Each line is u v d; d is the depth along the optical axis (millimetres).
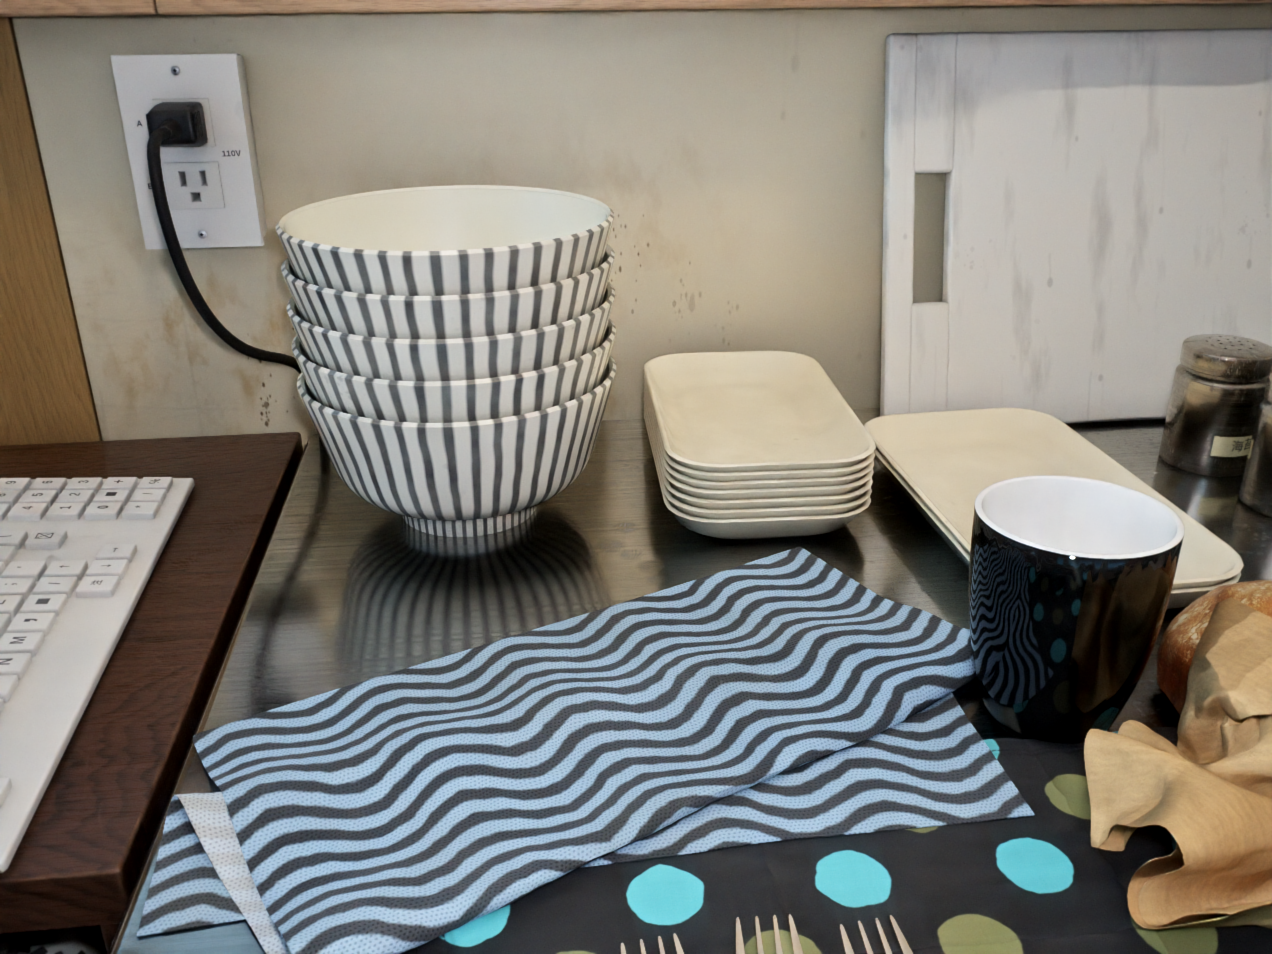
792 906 415
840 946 397
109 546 649
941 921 408
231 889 423
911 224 798
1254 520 701
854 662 548
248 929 408
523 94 772
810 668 545
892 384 820
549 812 457
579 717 510
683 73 778
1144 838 446
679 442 711
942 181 829
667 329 852
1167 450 778
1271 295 838
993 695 505
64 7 684
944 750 495
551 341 608
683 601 614
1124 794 435
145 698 538
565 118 781
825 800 466
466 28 751
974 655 513
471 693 537
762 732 503
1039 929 404
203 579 642
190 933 407
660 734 504
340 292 585
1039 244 811
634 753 491
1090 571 450
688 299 844
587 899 419
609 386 667
